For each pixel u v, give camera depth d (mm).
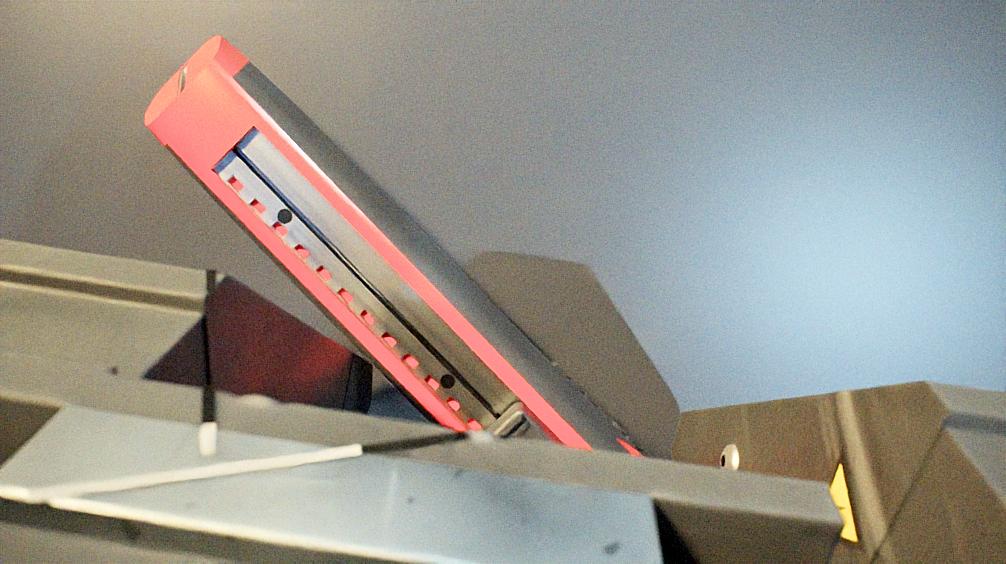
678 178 156
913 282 159
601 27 153
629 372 161
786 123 155
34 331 58
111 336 59
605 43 153
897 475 70
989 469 59
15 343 56
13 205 156
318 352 106
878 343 161
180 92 131
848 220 158
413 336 133
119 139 155
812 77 155
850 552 76
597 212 157
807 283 159
